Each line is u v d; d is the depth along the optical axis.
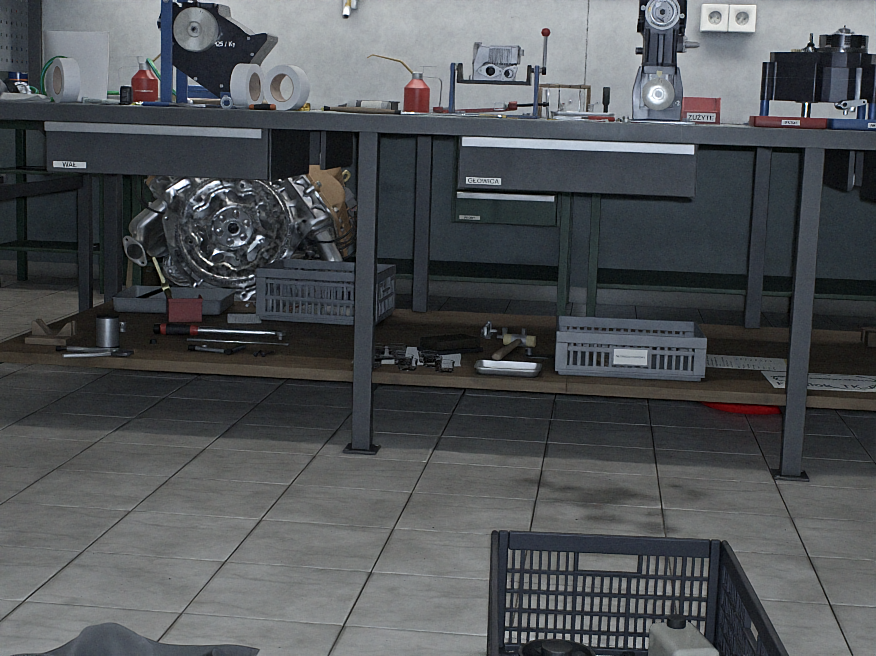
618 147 3.538
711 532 3.181
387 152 6.878
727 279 6.491
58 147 3.742
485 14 4.162
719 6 4.034
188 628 2.503
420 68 4.208
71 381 4.603
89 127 3.689
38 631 2.466
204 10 3.748
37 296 6.477
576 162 3.590
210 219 5.362
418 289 4.881
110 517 3.142
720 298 6.794
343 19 4.213
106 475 3.486
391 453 3.800
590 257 6.153
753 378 3.860
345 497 3.363
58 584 2.704
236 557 2.898
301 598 2.673
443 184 6.870
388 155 6.880
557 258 6.860
